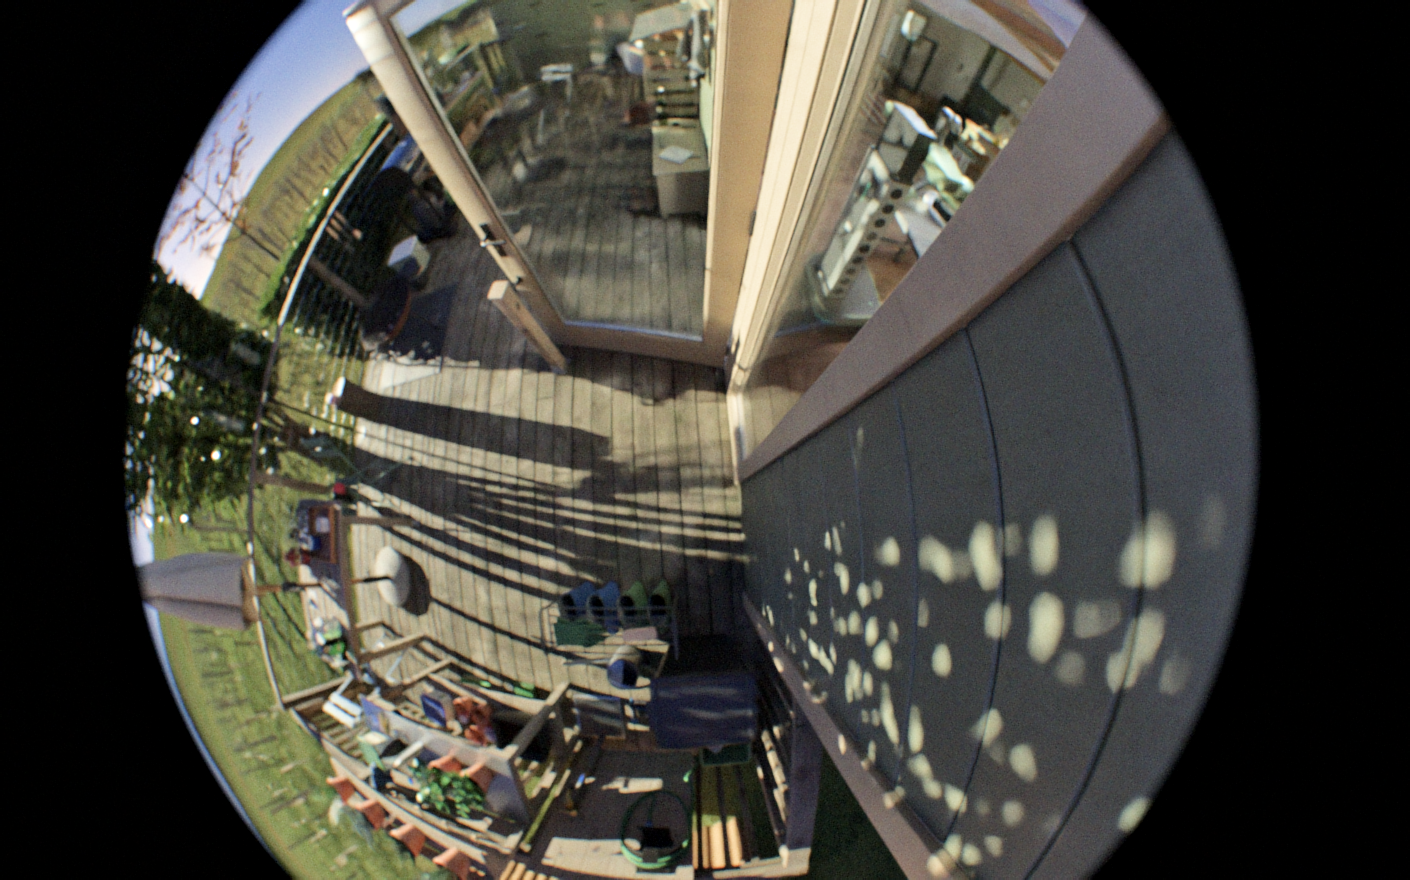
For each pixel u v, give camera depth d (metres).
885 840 0.206
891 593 0.377
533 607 1.715
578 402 1.942
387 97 1.093
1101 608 0.079
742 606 1.727
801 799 0.662
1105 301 0.076
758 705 1.453
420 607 1.680
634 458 1.901
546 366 1.988
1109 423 0.088
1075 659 0.089
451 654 1.627
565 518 1.816
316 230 1.241
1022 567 0.167
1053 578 0.131
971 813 0.115
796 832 0.626
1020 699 0.130
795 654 0.812
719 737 1.062
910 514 0.344
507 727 1.231
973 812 0.114
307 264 1.063
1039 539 0.152
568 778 1.171
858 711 0.422
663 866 0.614
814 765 0.691
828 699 0.555
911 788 0.226
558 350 2.007
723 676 1.116
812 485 0.692
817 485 0.662
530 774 1.155
